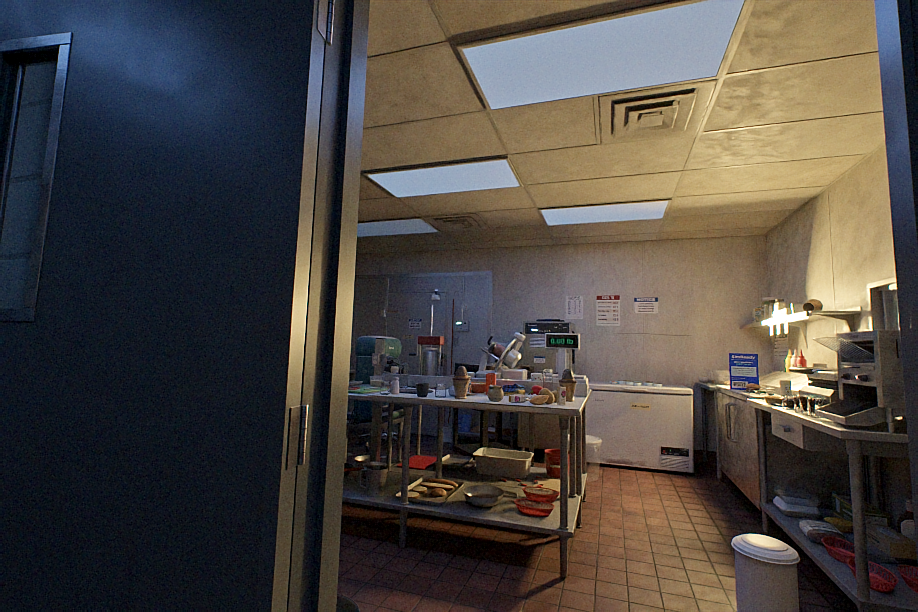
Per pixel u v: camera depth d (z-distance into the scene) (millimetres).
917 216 574
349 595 2146
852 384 2174
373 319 6553
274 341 736
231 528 713
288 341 731
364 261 6712
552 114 2616
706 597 2220
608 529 3042
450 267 6254
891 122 645
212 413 742
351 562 2473
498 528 3005
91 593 746
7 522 792
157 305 785
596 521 3181
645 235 5216
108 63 867
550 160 3247
